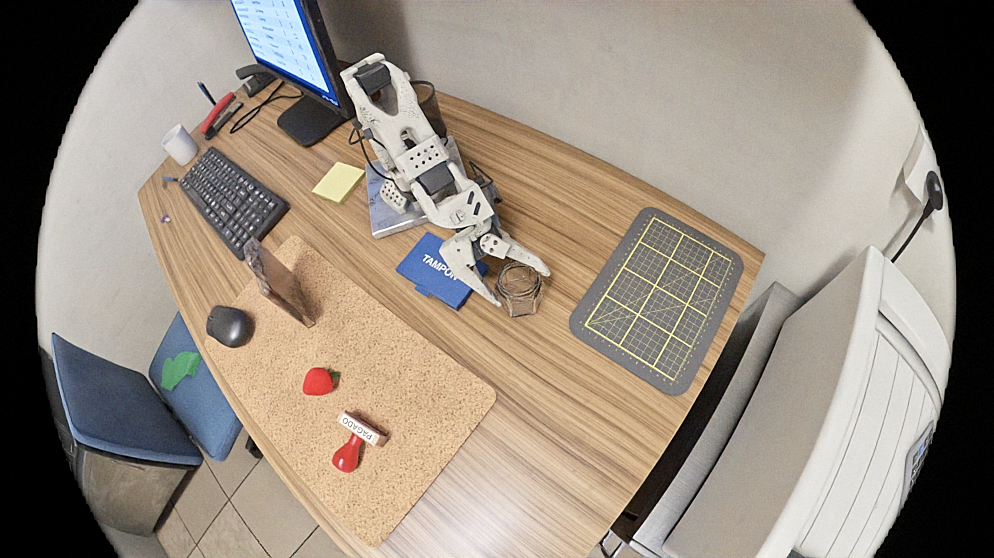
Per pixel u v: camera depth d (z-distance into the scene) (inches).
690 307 18.71
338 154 27.28
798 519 7.75
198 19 27.58
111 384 24.29
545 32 18.49
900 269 12.12
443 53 25.23
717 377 21.56
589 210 22.13
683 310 18.69
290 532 41.32
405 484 16.62
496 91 25.35
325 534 41.08
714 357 17.52
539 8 17.27
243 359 20.49
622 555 36.70
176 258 25.57
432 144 15.29
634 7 13.96
